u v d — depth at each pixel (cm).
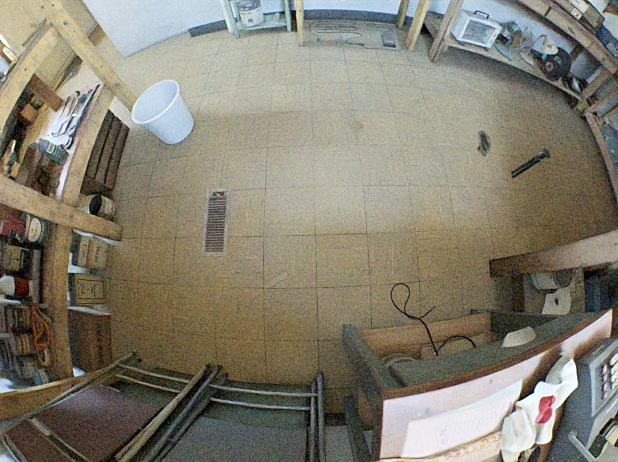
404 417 24.7
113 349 89.2
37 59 33.0
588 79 113.0
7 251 43.5
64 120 72.7
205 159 112.8
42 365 46.2
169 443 38.8
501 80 128.6
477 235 100.6
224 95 123.4
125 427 38.1
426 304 94.0
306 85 123.2
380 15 135.5
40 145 52.5
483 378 25.2
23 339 41.9
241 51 134.1
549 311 68.6
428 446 22.9
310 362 89.5
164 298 96.4
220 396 72.6
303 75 125.4
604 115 103.5
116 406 46.4
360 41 134.4
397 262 98.8
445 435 23.2
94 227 83.7
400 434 23.9
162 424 48.6
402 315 93.3
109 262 100.7
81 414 33.9
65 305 62.9
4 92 22.9
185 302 96.0
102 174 100.6
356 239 101.6
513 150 112.4
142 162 114.4
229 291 97.2
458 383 25.8
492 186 106.6
